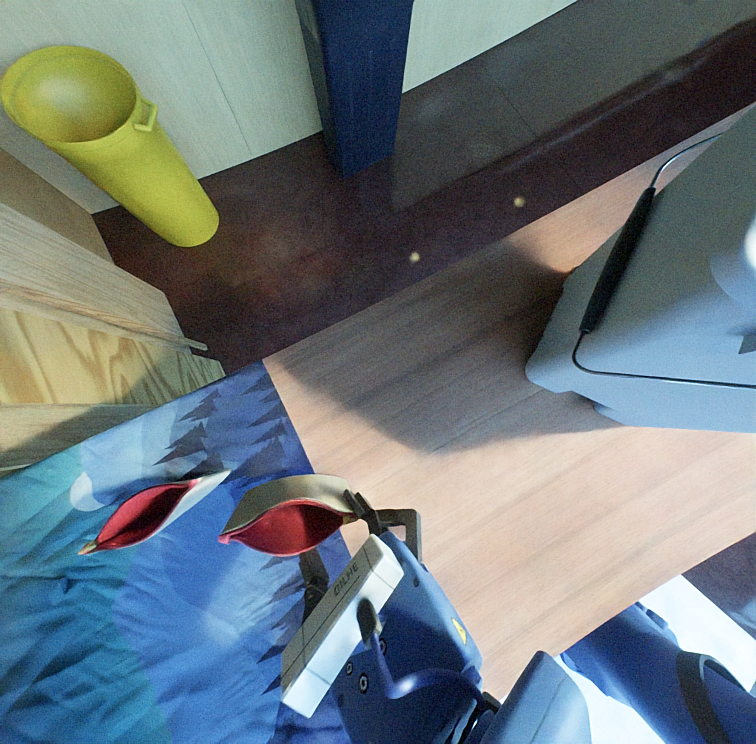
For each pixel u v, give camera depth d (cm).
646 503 45.9
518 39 220.4
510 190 190.9
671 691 37.9
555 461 47.2
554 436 48.2
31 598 42.8
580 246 57.2
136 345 114.1
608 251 43.0
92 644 41.5
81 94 139.4
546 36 220.6
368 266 177.2
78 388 86.7
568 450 47.6
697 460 47.5
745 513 45.8
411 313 53.7
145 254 177.6
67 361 88.4
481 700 17.4
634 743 52.8
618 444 48.0
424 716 17.3
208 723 39.5
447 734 17.6
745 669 55.4
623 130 200.8
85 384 89.0
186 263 176.6
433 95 209.7
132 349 111.3
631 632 44.5
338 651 17.8
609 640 45.3
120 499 45.1
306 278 174.9
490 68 214.8
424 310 53.9
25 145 149.7
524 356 51.6
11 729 39.8
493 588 42.8
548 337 47.3
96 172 130.9
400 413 48.9
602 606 42.6
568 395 49.9
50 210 152.1
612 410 46.3
